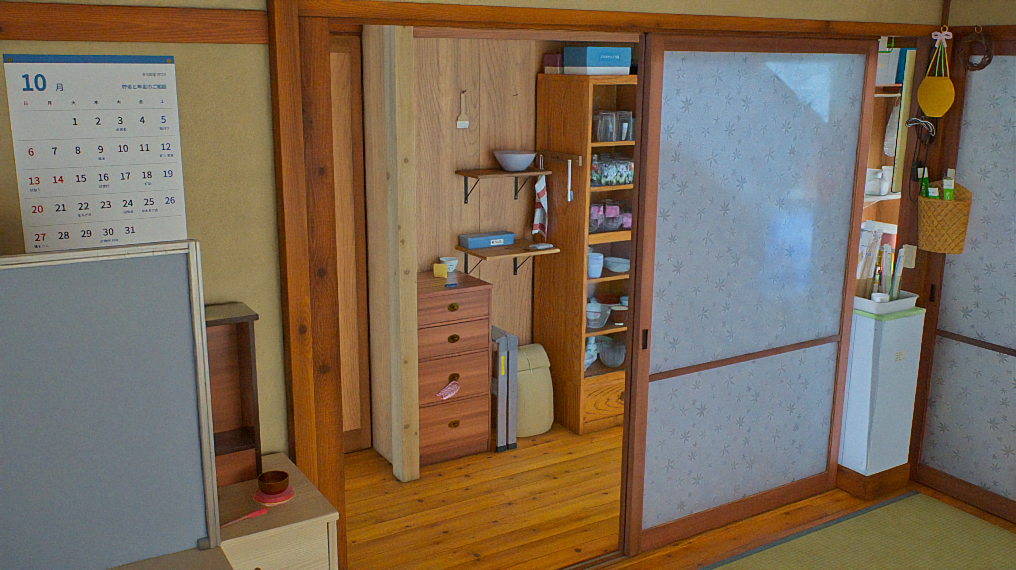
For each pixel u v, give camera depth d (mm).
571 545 3488
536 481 4015
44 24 2046
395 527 3610
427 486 3958
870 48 3519
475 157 4404
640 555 3422
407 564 3347
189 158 2279
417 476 4021
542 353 4551
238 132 2328
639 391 3256
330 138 2451
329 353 2576
